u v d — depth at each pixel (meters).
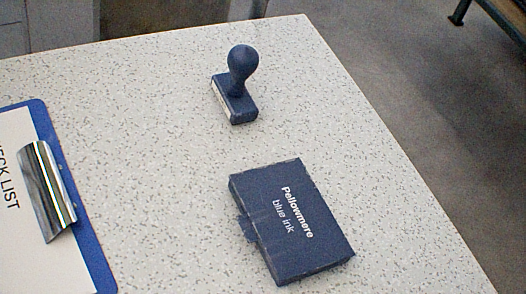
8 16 1.838
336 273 0.464
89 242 0.427
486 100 2.131
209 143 0.525
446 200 1.733
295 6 2.234
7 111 0.489
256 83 0.593
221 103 0.553
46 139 0.481
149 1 1.305
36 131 0.484
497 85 2.220
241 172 0.490
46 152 0.455
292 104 0.584
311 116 0.579
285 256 0.445
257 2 0.708
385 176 0.548
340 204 0.513
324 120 0.580
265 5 0.714
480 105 2.099
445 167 1.829
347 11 2.298
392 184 0.543
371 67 2.084
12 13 1.852
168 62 0.584
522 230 1.724
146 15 1.333
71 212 0.426
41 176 0.441
